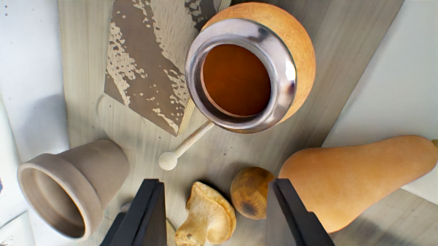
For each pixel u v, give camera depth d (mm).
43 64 357
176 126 286
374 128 225
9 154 362
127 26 258
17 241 445
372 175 199
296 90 168
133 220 77
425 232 245
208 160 319
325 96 231
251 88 183
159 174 367
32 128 384
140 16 248
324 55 218
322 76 226
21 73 335
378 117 220
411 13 184
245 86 184
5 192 384
